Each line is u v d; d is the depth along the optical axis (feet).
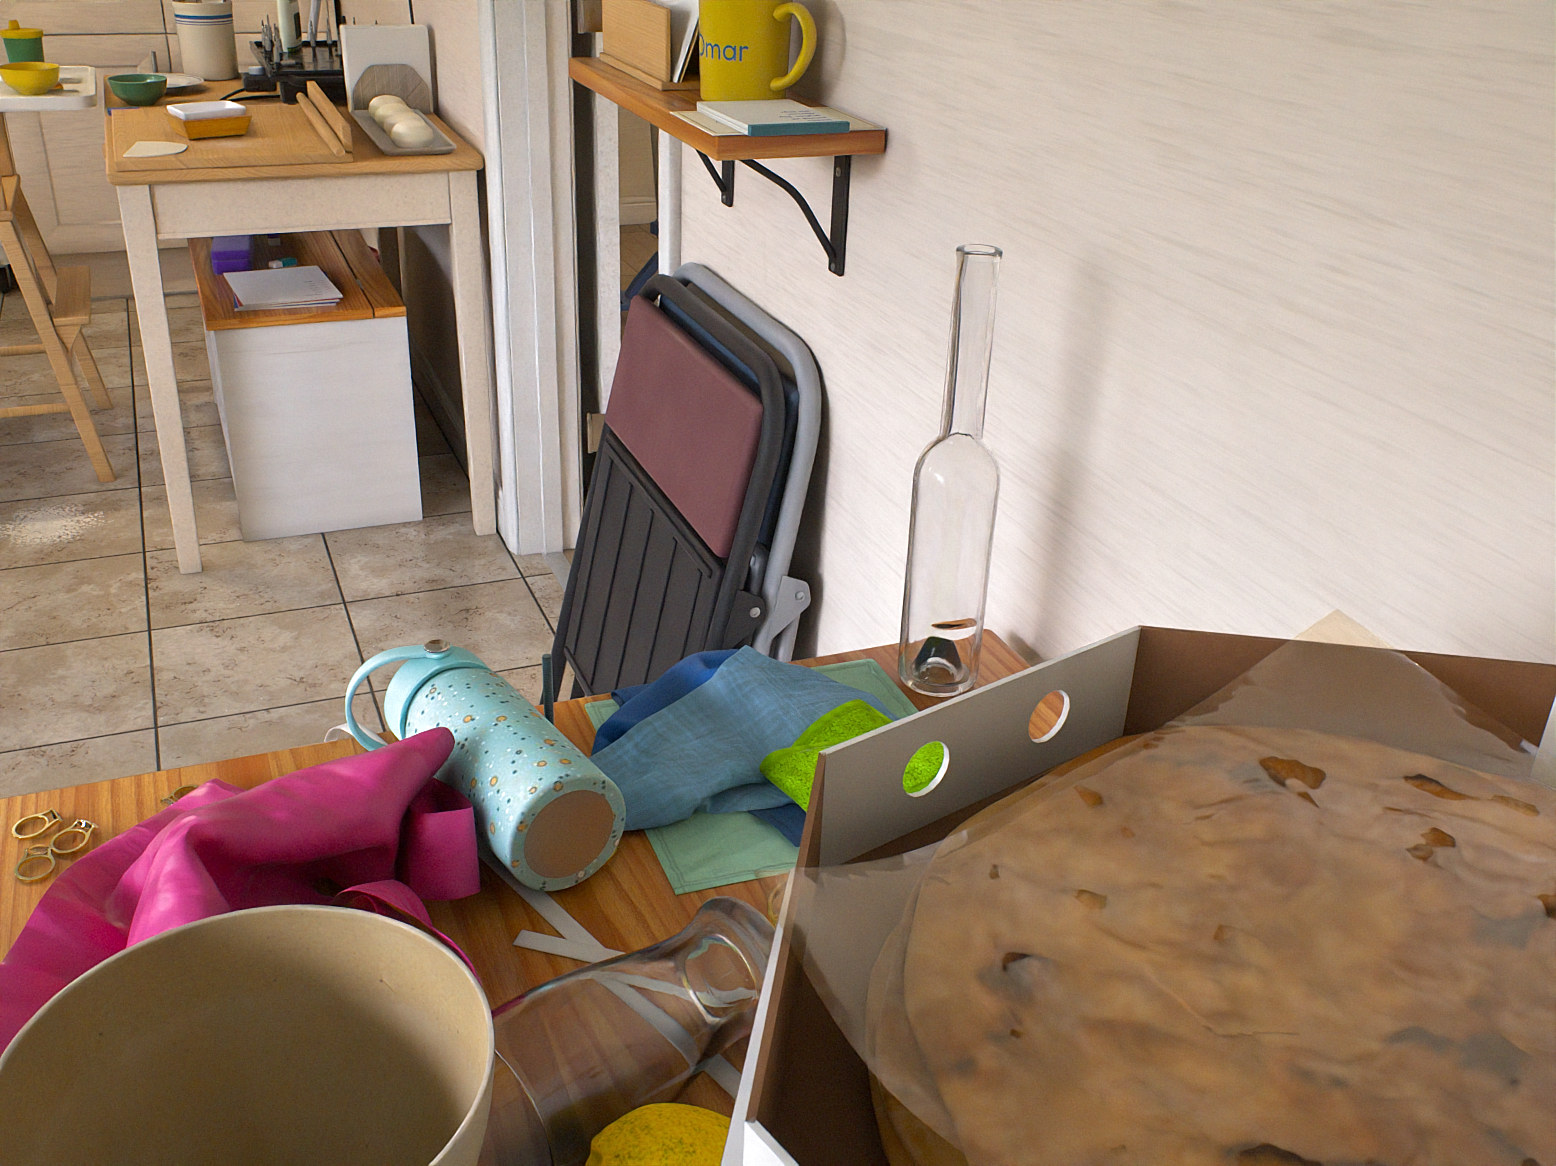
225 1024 2.066
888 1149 1.243
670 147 5.483
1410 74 2.308
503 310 8.727
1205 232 2.815
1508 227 2.181
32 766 7.183
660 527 5.196
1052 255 3.310
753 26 4.055
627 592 5.468
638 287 13.960
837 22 4.145
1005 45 3.366
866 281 4.210
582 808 2.623
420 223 8.681
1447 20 2.229
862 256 4.210
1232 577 2.887
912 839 1.710
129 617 8.539
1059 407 3.372
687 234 5.580
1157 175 2.924
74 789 2.935
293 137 8.637
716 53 4.111
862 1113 1.340
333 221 8.499
